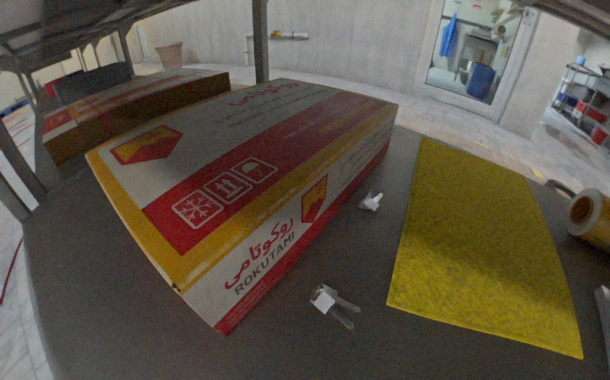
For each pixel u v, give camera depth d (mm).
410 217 429
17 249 490
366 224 417
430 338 261
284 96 509
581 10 317
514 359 221
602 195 320
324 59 2272
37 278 259
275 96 507
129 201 222
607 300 234
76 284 271
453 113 1736
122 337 231
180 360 226
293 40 2306
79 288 268
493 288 308
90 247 330
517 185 549
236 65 2915
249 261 232
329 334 268
